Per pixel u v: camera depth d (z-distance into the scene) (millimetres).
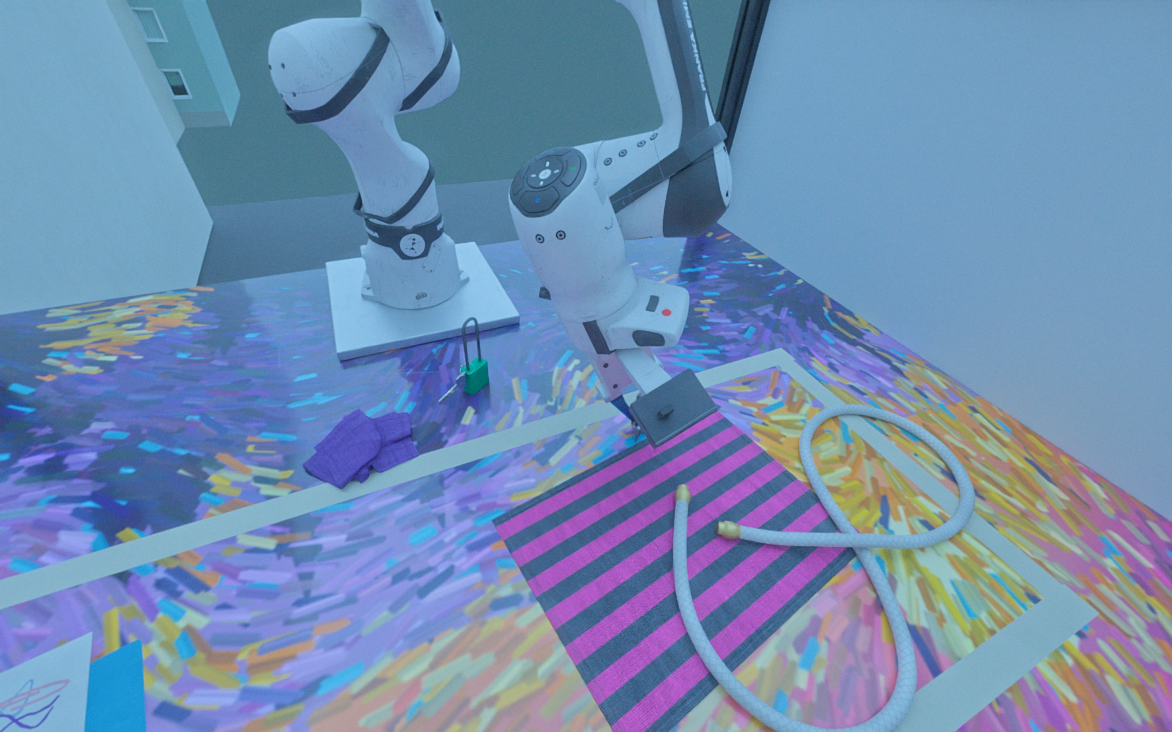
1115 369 585
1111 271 567
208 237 2466
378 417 611
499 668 408
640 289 460
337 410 621
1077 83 556
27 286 1106
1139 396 571
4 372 633
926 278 760
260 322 752
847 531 517
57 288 1208
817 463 606
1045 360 645
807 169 909
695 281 944
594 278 397
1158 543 548
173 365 665
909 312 797
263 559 466
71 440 557
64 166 1373
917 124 719
